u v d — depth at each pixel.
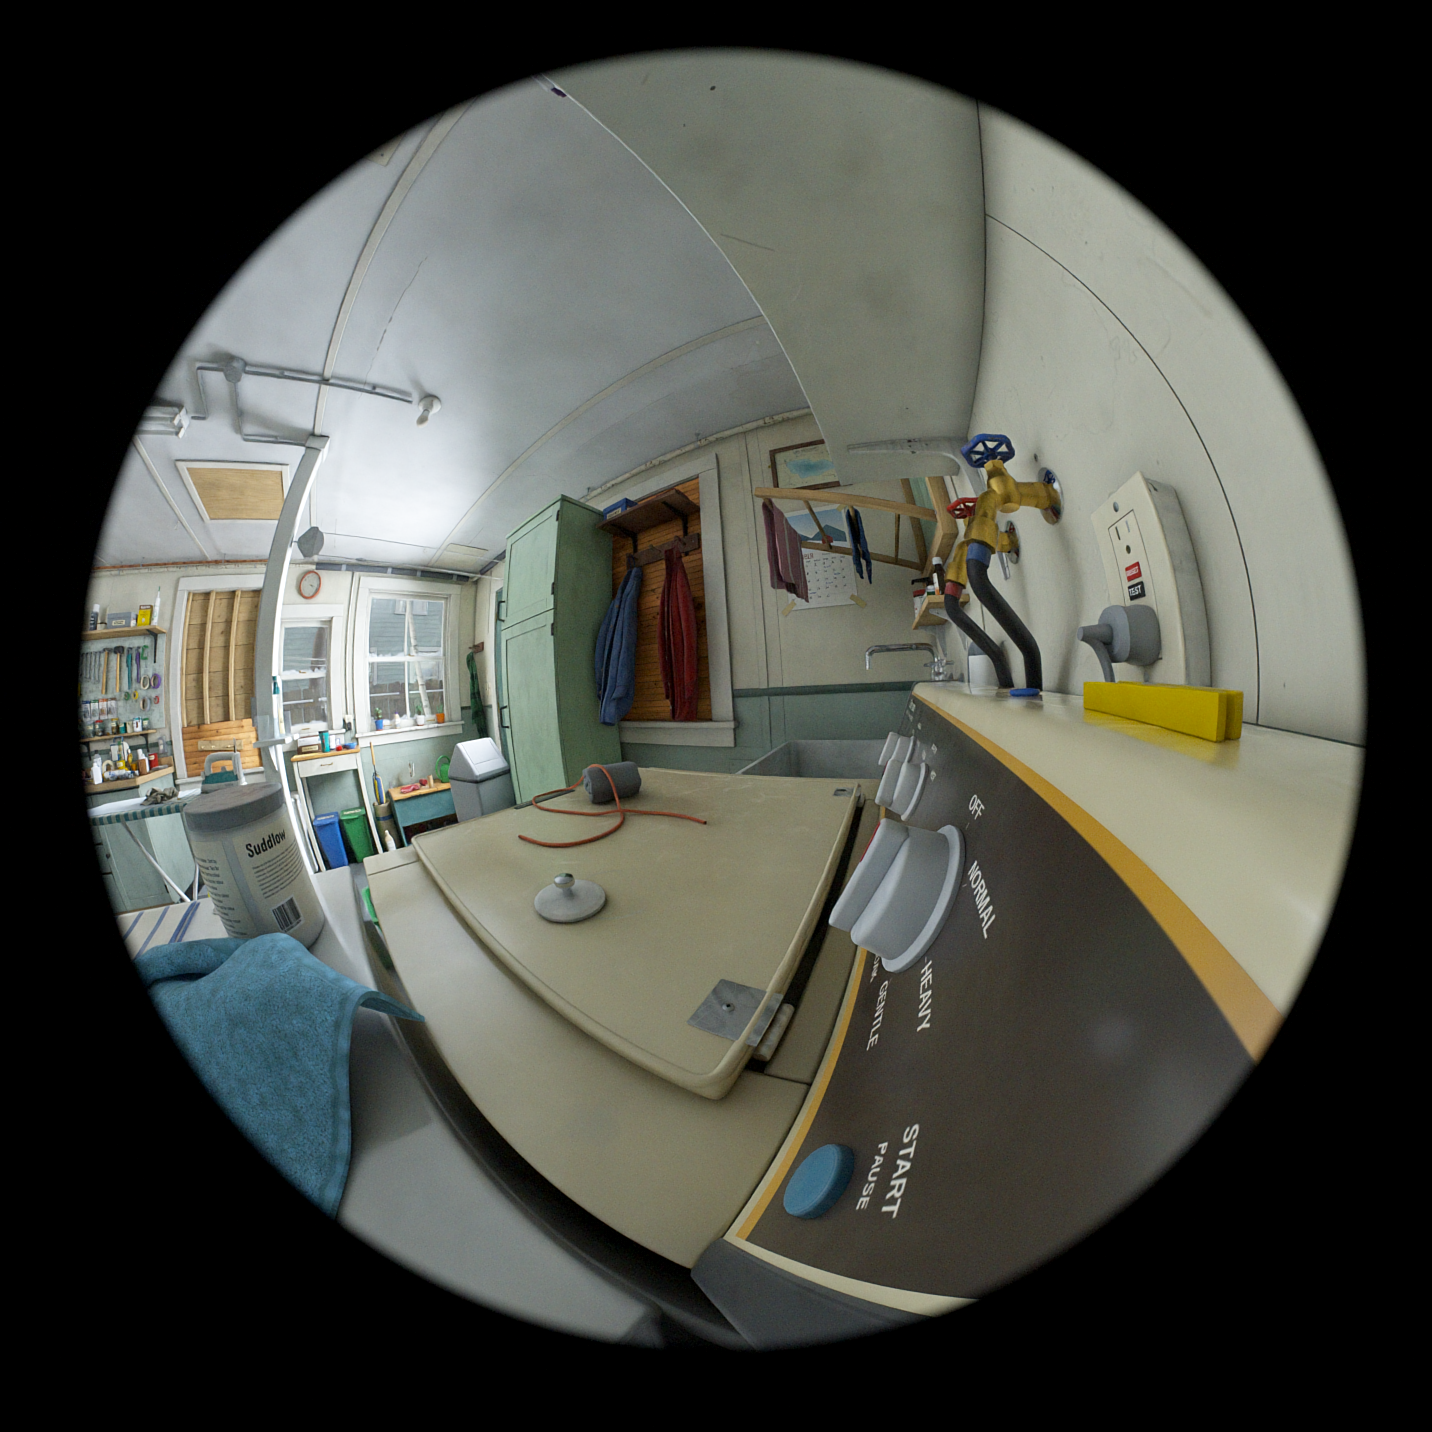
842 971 0.168
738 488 1.379
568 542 1.396
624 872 0.294
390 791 1.741
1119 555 0.081
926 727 0.291
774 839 0.356
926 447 0.366
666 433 1.338
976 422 0.266
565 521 1.366
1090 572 0.145
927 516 0.595
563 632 1.402
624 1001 0.135
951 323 0.129
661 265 0.375
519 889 0.242
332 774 1.306
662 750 1.663
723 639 1.447
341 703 1.442
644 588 1.652
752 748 1.442
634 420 1.199
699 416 1.229
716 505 1.414
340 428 0.372
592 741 1.545
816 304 0.159
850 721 1.246
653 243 0.279
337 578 1.297
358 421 0.423
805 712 1.327
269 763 0.367
